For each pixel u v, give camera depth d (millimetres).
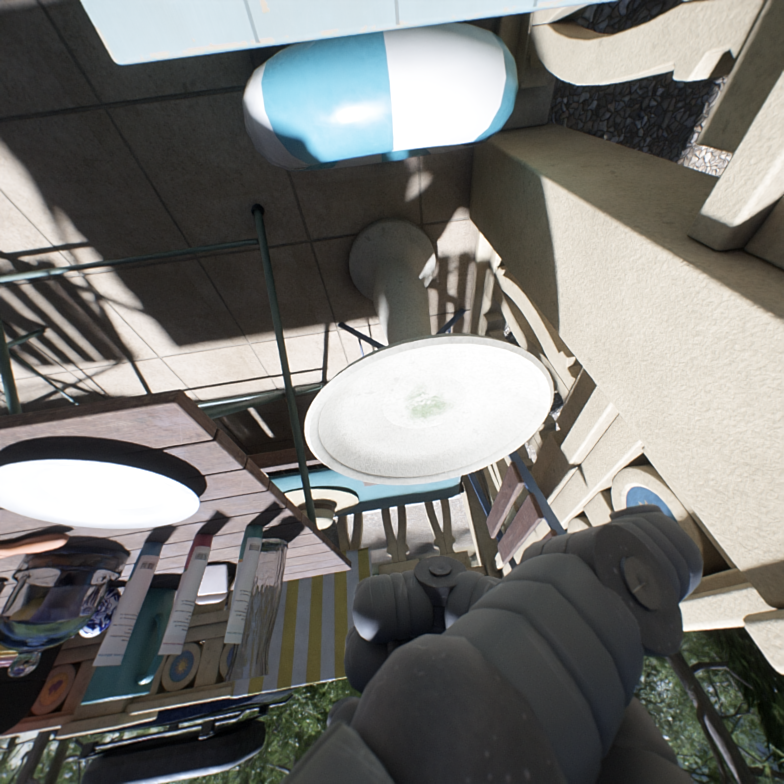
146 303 978
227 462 387
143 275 913
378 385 512
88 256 856
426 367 498
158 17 252
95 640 1444
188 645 1428
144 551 530
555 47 531
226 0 250
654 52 364
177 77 631
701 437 304
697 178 427
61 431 305
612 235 375
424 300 756
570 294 478
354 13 264
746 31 278
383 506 1576
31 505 371
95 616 654
